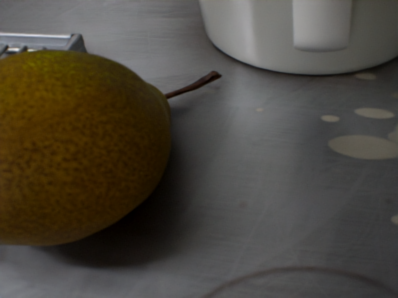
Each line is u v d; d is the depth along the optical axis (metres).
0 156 0.161
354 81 0.267
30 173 0.163
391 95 0.259
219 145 0.247
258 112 0.259
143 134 0.181
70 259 0.214
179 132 0.254
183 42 0.300
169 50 0.296
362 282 0.196
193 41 0.299
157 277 0.205
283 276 0.201
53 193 0.168
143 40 0.304
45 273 0.210
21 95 0.167
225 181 0.233
